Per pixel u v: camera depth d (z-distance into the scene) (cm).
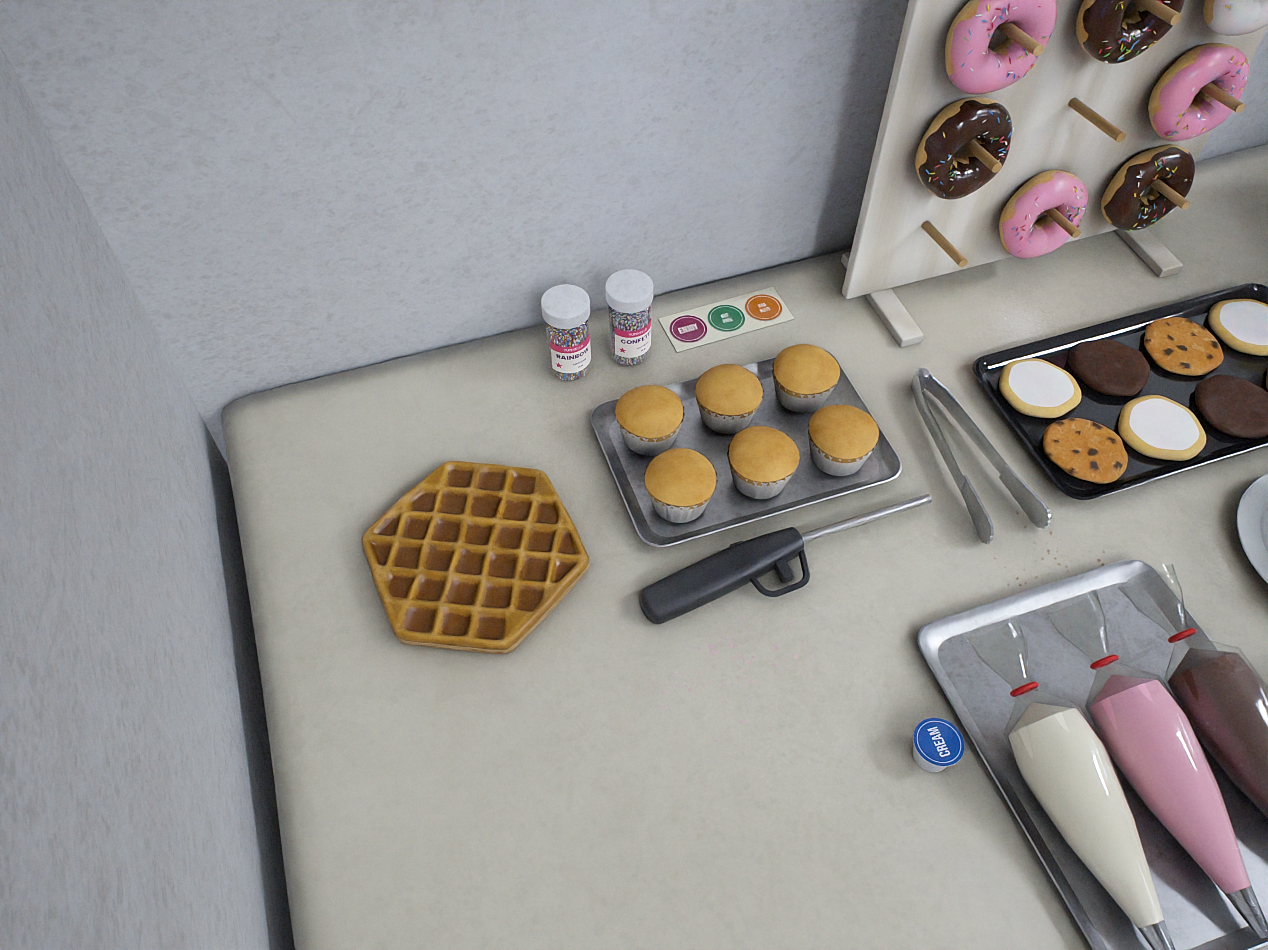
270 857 79.0
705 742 77.8
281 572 86.6
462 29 78.5
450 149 86.1
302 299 92.9
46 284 63.5
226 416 97.7
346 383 99.1
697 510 87.5
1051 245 102.6
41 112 73.1
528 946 69.3
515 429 95.8
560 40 81.9
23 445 52.2
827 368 93.9
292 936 79.3
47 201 68.9
